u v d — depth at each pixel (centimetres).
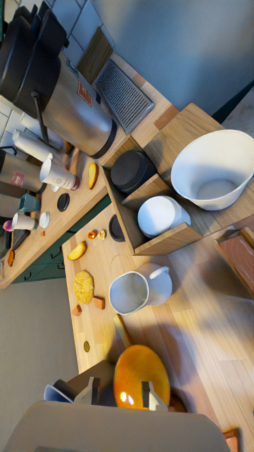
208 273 24.7
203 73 79.5
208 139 17.8
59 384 25.7
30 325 112.9
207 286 24.4
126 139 25.7
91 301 41.8
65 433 12.3
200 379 22.7
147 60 67.9
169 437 12.3
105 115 44.6
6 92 31.1
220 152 19.2
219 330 22.4
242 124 37.6
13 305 111.7
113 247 40.1
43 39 28.8
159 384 20.8
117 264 38.0
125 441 11.9
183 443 11.9
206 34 66.0
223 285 23.1
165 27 60.4
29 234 86.3
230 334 21.5
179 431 12.8
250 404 18.9
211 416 21.1
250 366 19.5
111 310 36.6
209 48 70.8
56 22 27.9
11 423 82.1
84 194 54.6
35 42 28.2
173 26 60.8
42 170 52.8
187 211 27.7
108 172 30.0
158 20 58.1
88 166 53.8
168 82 78.3
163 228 22.1
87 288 42.3
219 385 21.2
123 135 46.1
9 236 111.0
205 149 19.3
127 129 43.4
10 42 25.9
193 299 25.4
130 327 32.3
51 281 143.4
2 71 27.8
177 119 25.2
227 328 21.8
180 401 23.2
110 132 46.7
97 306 38.4
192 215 27.0
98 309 39.5
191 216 27.1
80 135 42.9
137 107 42.3
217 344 22.2
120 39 59.6
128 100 45.7
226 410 20.2
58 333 124.2
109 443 11.7
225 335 21.8
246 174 17.6
